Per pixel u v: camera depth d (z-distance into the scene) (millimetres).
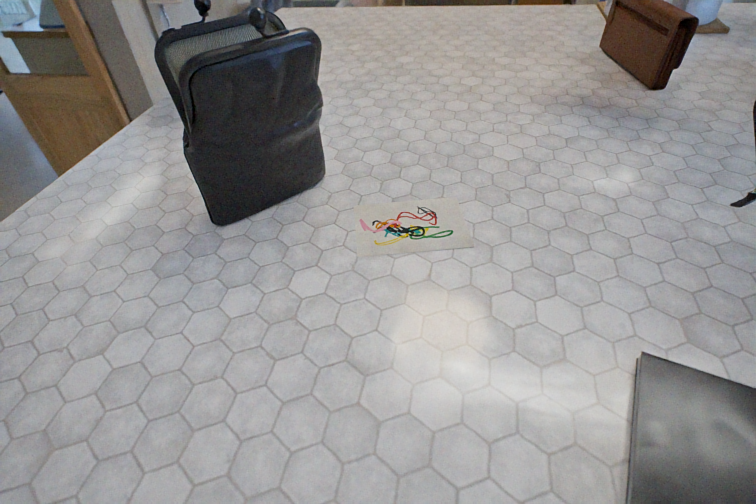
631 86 647
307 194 493
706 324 330
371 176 512
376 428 287
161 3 1469
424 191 482
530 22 905
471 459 269
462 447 274
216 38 398
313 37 364
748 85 624
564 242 407
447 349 329
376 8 1065
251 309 371
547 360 316
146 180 538
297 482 265
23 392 325
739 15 853
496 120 595
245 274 403
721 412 270
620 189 462
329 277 393
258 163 424
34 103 1731
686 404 275
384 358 326
